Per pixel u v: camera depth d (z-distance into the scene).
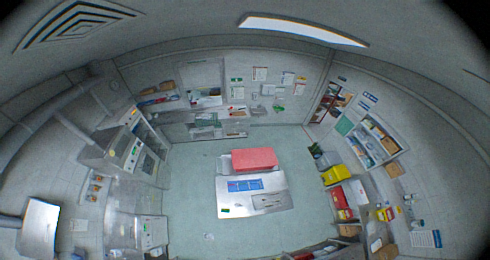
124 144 1.323
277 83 2.355
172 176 2.668
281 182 1.636
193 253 1.481
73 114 0.853
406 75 0.470
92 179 1.138
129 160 1.381
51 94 0.455
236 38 1.343
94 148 1.048
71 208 0.639
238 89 2.492
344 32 0.359
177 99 2.355
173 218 1.997
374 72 0.917
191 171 2.760
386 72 0.726
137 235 1.044
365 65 0.990
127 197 1.441
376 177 1.322
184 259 1.362
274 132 3.541
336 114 4.366
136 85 1.947
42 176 0.419
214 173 2.724
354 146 1.663
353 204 1.307
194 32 0.934
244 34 1.264
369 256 0.553
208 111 2.823
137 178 1.582
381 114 1.133
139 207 1.450
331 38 0.572
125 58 1.283
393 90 0.773
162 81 2.029
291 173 2.654
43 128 0.461
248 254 1.482
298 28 0.523
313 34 0.612
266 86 2.319
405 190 0.736
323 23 0.326
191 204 2.234
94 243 0.639
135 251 0.854
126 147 1.359
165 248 1.389
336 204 1.800
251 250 1.543
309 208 2.055
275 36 1.277
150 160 2.146
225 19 0.504
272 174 1.728
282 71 2.045
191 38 1.255
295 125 3.761
